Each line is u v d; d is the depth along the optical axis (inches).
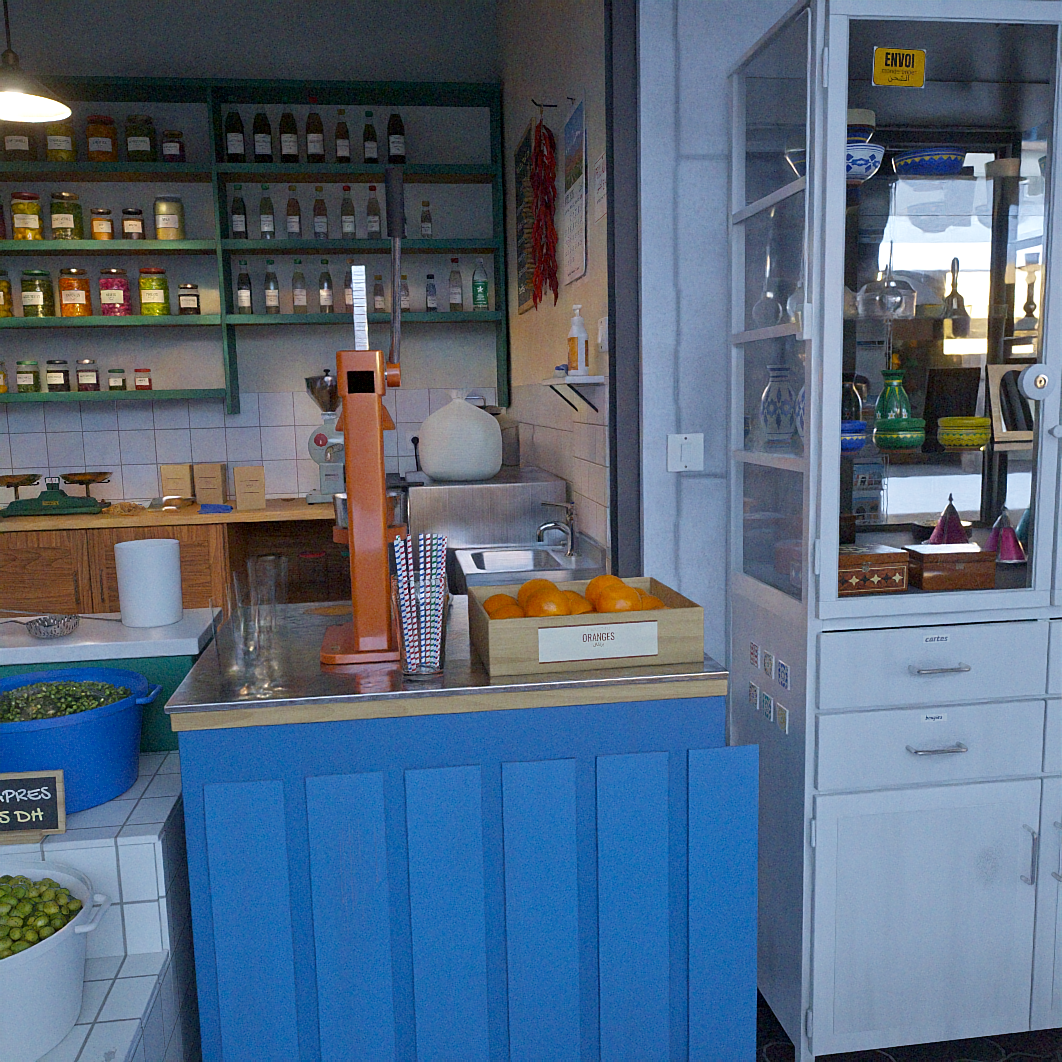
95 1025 50.52
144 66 164.00
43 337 167.50
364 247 163.34
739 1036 61.56
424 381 177.01
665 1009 60.62
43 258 165.85
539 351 137.79
